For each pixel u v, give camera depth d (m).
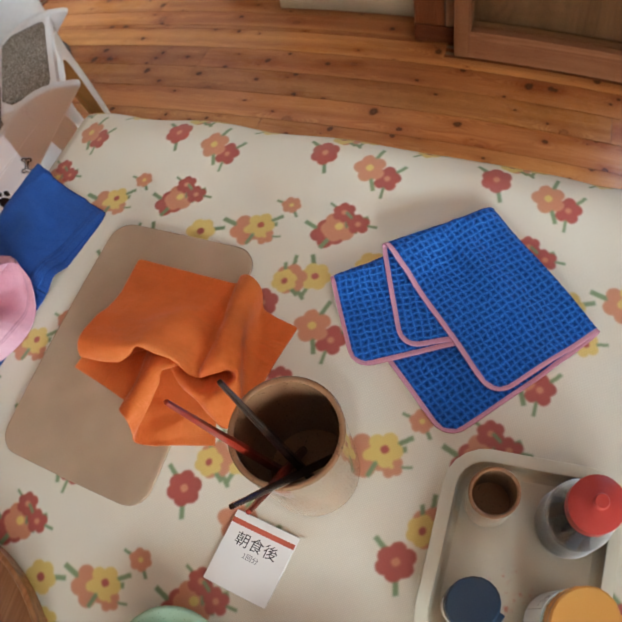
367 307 0.564
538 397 0.500
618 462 0.460
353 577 0.456
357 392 0.531
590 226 0.563
